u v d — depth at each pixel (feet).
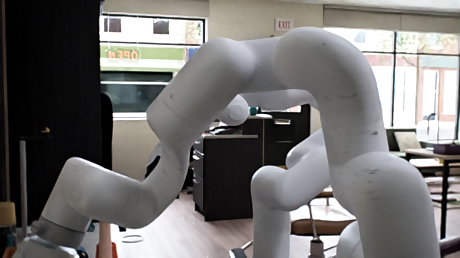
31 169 6.040
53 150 6.098
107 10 21.478
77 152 6.184
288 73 2.039
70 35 6.055
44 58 5.987
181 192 21.194
